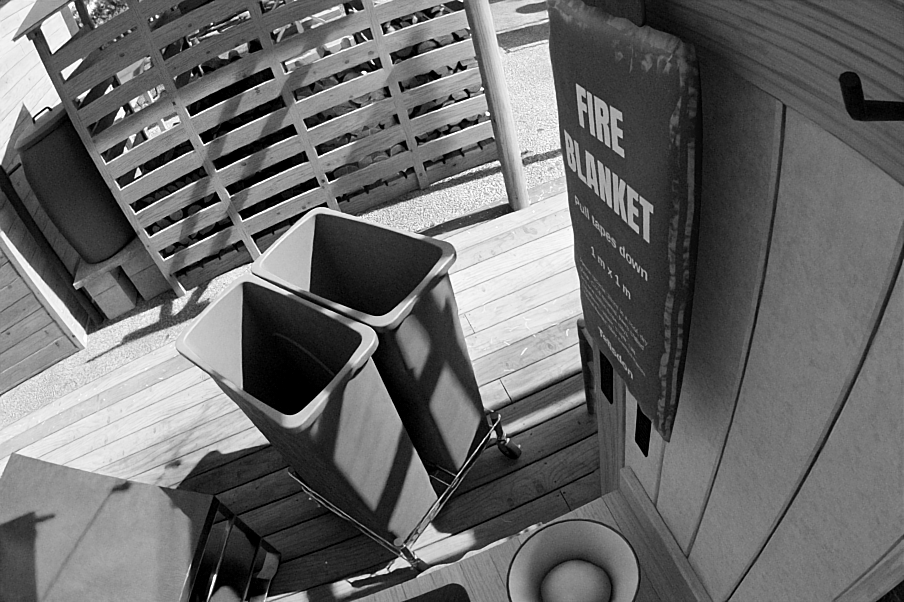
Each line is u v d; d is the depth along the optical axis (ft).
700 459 1.759
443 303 4.547
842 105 0.618
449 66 9.068
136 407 8.152
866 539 0.948
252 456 7.081
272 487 6.699
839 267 0.835
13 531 5.077
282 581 5.810
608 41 0.926
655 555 2.469
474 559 2.664
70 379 9.051
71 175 7.865
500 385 7.054
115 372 8.853
